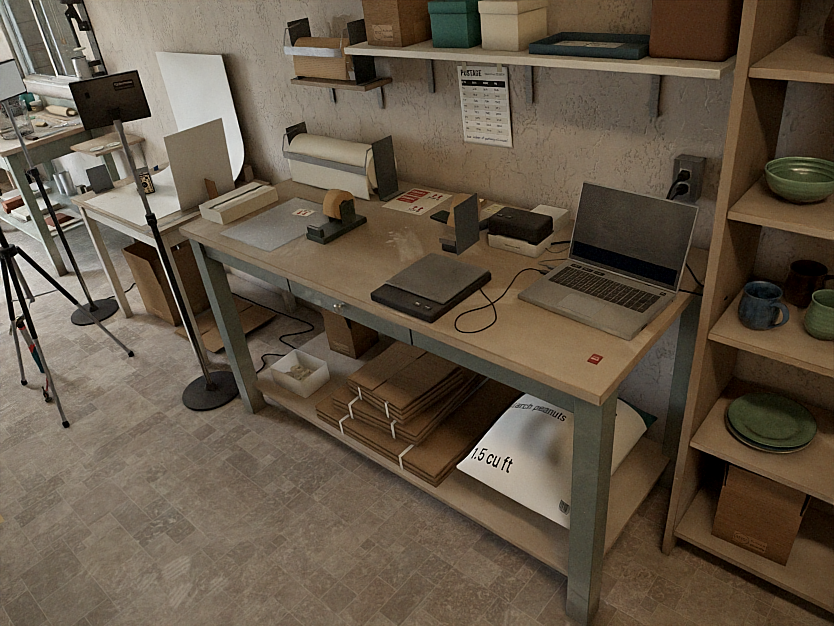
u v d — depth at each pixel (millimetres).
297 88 2688
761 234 1681
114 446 2701
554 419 1925
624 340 1467
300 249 2062
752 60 1200
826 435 1672
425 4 1907
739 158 1313
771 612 1782
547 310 1608
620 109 1783
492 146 2147
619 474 2091
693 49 1389
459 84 2114
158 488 2465
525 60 1606
